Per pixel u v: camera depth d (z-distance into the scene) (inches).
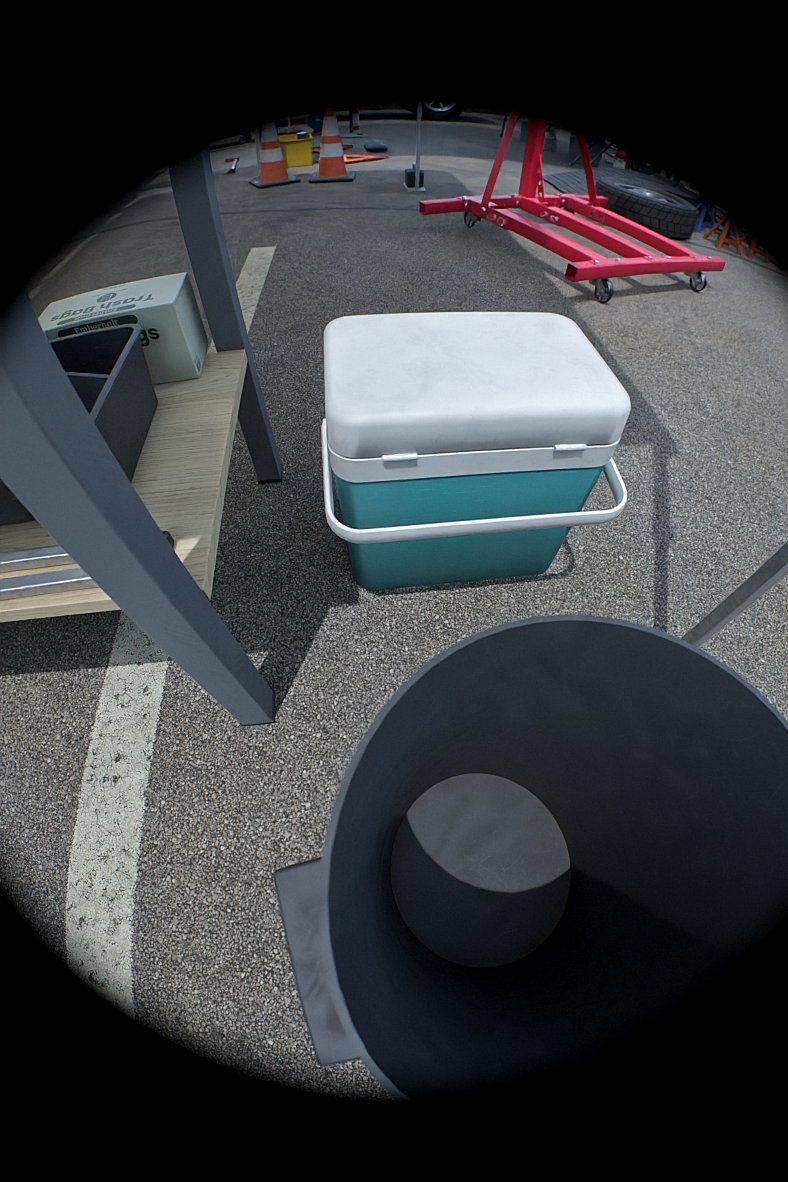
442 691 10.72
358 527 23.52
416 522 23.63
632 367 45.58
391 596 29.01
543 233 55.57
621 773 14.96
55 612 15.79
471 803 21.96
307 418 38.71
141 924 18.71
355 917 8.64
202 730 23.99
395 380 19.27
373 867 12.87
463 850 20.81
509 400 18.72
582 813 18.72
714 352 49.25
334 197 79.68
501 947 18.53
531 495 22.95
